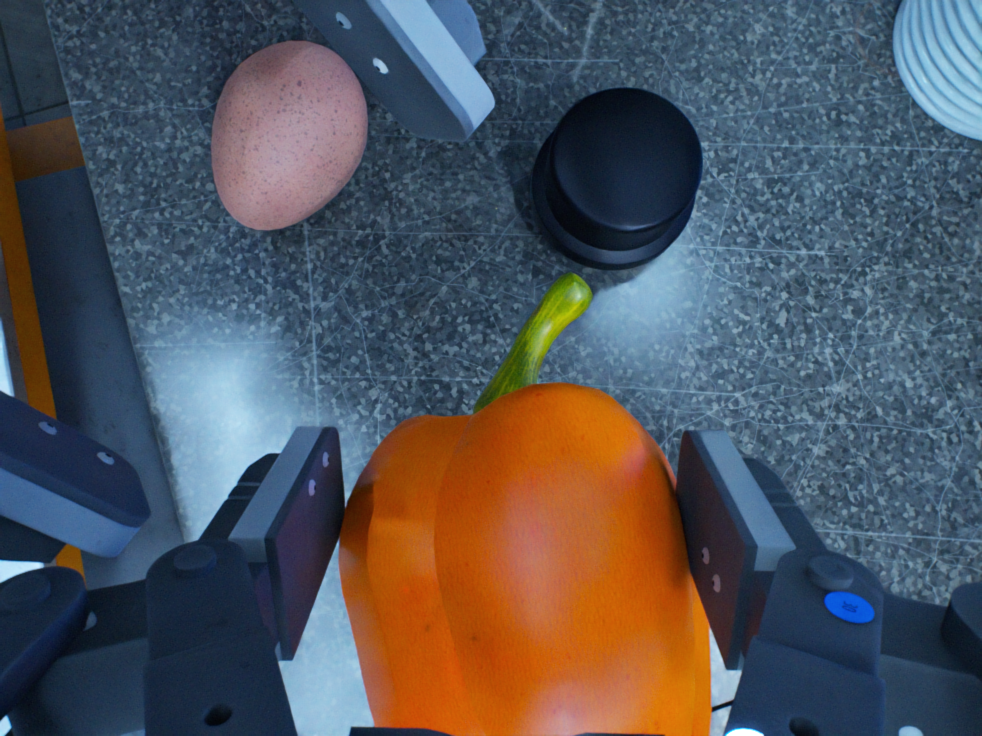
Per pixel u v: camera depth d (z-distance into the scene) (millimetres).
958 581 298
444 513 121
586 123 271
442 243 317
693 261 317
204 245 315
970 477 304
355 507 130
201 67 327
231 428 304
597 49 331
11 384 448
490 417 125
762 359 311
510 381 152
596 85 328
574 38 331
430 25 94
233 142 267
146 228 316
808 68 330
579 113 273
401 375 308
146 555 943
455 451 126
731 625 101
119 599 92
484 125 325
